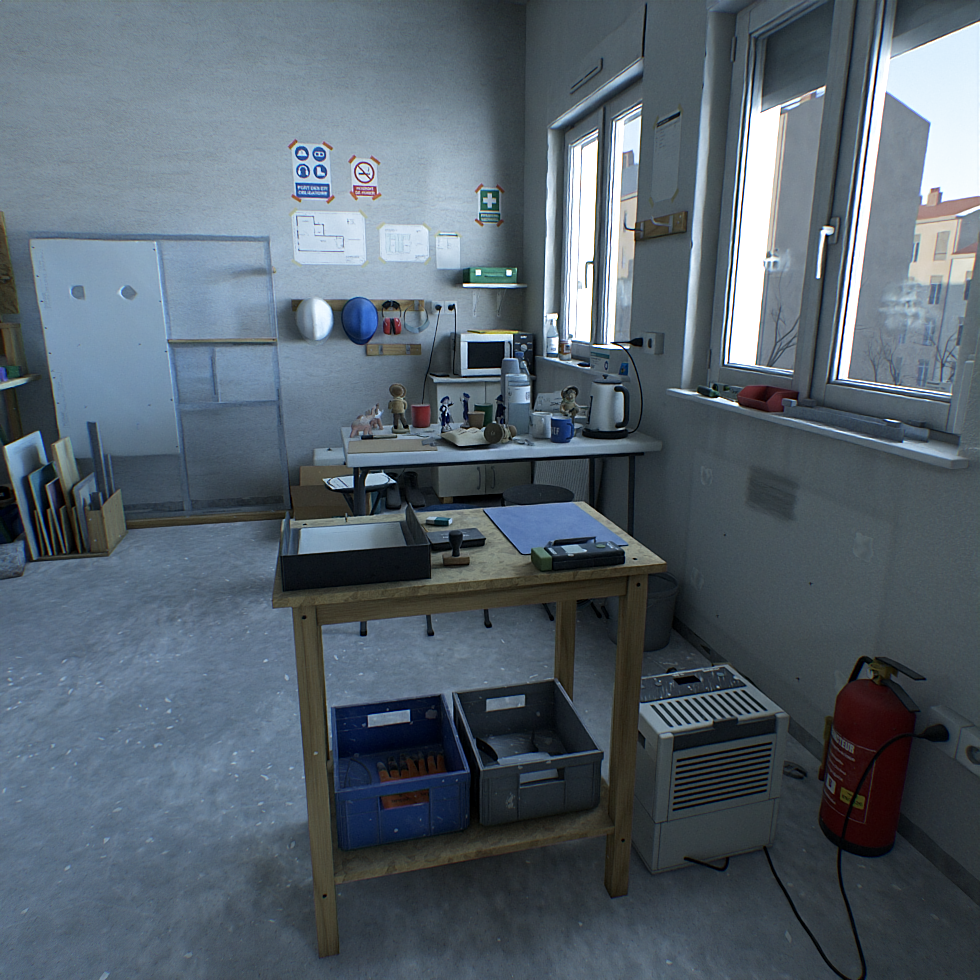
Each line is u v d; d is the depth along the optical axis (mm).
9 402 3984
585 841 1699
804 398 2041
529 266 4368
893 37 1815
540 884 1574
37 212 3814
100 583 3245
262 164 4010
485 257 4433
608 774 1780
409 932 1454
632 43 2822
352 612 1235
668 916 1492
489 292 4494
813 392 2050
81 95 3729
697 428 2535
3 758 2004
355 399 4465
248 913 1498
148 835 1716
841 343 1961
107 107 3769
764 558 2192
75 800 1836
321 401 4419
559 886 1568
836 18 1876
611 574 1312
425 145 4187
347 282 4277
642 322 2910
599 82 3155
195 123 3883
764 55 2276
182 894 1546
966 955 1404
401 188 4215
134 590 3167
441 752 1707
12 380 3637
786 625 2106
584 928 1464
